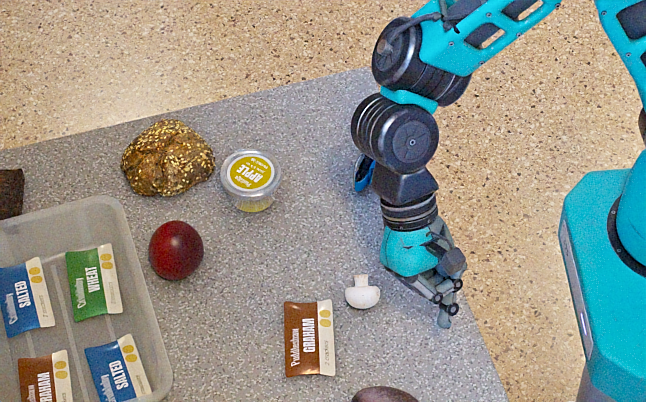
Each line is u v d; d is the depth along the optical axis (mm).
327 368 1622
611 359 1635
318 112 1869
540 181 2938
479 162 2973
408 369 1627
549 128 3025
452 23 1371
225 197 1787
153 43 3210
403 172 1431
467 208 2900
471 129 3029
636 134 3008
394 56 1407
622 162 2963
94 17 3266
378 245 1735
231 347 1652
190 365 1638
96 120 3073
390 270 1516
